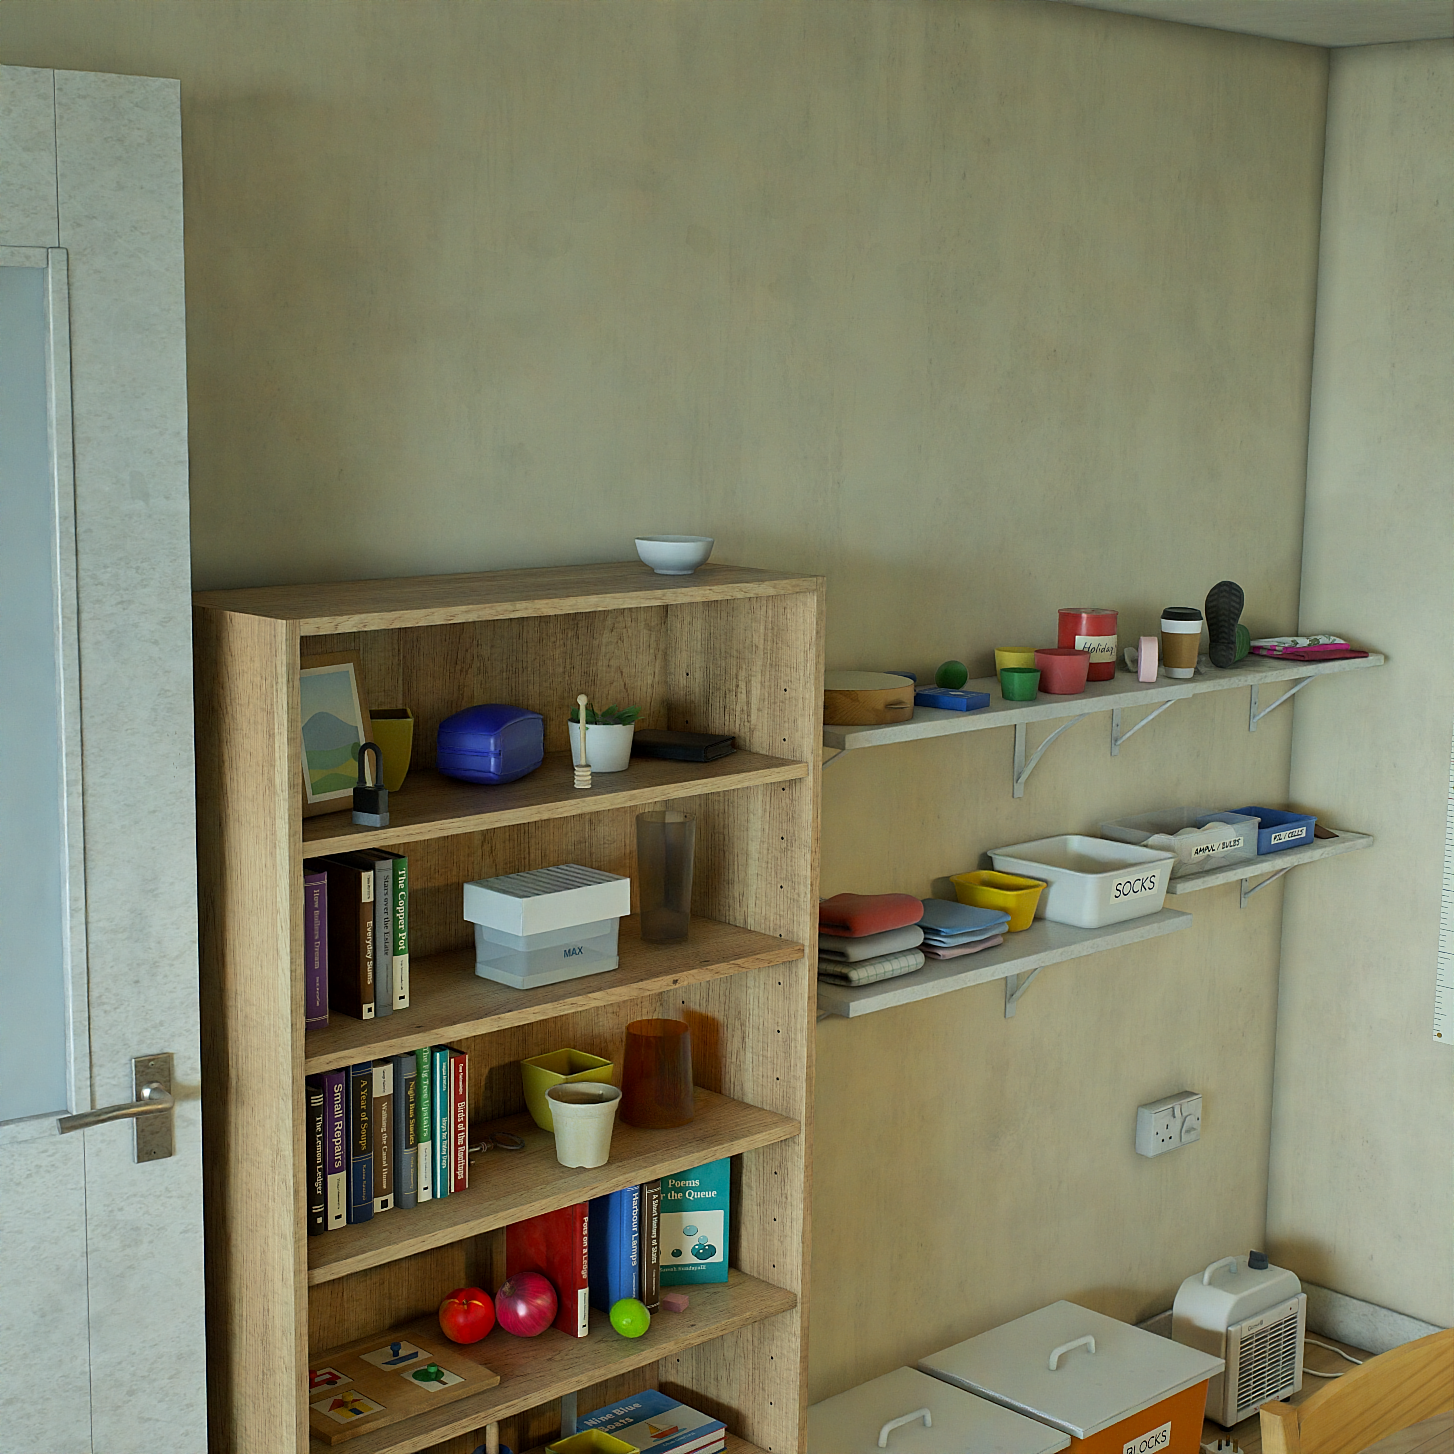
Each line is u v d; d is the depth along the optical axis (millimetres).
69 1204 2488
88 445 2387
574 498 3092
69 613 2396
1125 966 4068
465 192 2911
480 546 2995
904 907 3315
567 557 3096
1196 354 3988
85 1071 2474
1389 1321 4299
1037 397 3715
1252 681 3868
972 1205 3858
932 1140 3766
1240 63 3970
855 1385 3711
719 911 3173
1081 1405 3589
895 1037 3673
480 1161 2929
